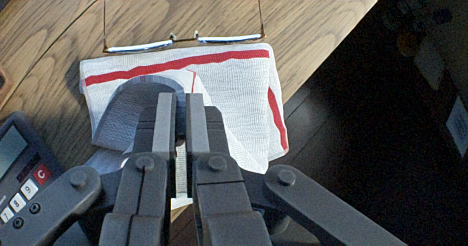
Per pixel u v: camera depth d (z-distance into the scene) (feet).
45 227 0.170
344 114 3.647
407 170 3.965
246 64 0.704
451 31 2.953
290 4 0.831
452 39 3.038
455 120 3.380
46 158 0.645
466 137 3.475
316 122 3.551
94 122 0.700
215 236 0.177
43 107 0.674
